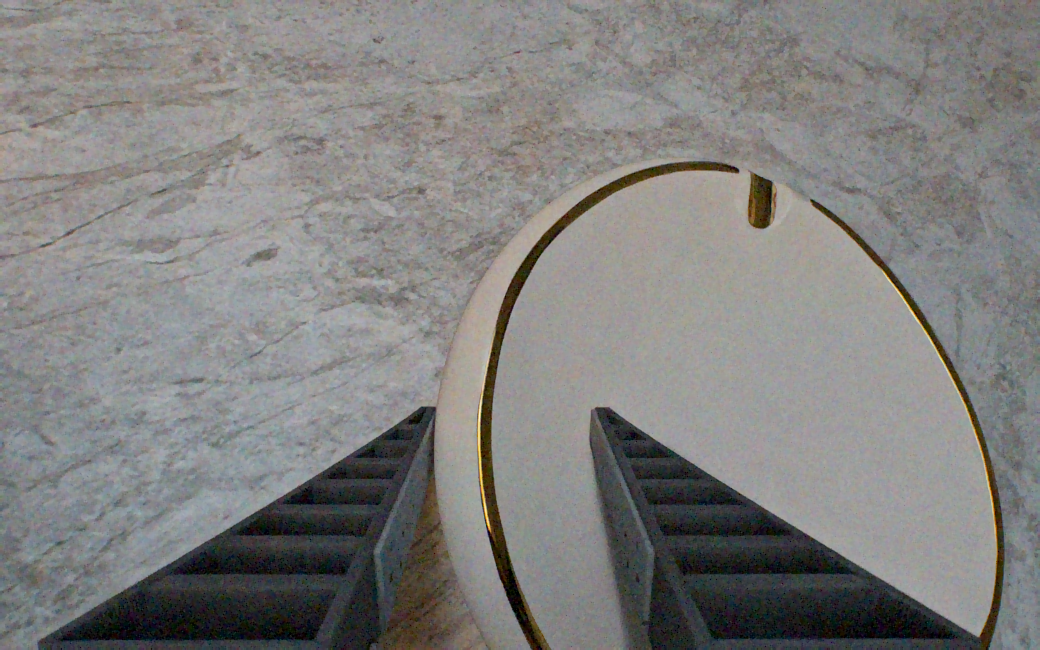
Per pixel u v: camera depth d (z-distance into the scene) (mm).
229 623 64
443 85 176
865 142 231
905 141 240
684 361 148
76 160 135
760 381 153
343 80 166
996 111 272
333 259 145
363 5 179
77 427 115
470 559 99
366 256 148
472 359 111
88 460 113
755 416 149
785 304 157
